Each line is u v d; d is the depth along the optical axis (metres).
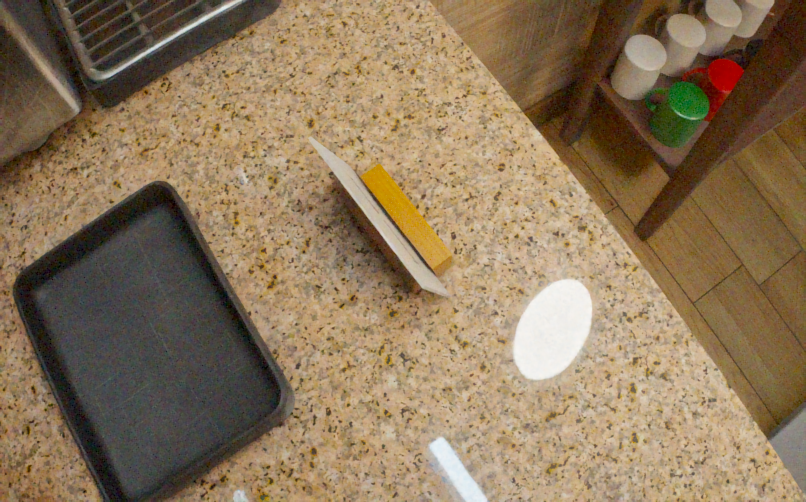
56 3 0.345
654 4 1.204
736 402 0.325
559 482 0.311
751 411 1.250
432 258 0.318
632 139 1.397
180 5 0.371
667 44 1.102
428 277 0.303
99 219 0.310
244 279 0.330
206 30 0.349
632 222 1.345
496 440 0.315
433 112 0.360
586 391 0.323
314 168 0.348
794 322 1.305
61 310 0.317
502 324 0.330
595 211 0.349
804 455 1.001
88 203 0.337
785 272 1.334
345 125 0.356
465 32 0.915
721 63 1.071
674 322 0.335
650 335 0.332
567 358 0.327
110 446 0.300
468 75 0.368
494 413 0.318
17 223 0.331
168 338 0.316
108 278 0.323
